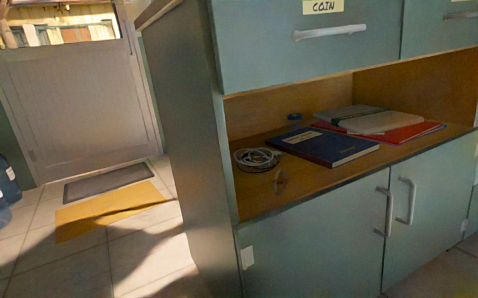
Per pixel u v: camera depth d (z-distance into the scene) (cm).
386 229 67.5
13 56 189.2
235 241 54.0
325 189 60.8
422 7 57.7
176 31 51.1
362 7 50.6
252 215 54.4
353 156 72.4
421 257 87.2
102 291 107.4
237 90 43.6
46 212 175.0
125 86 226.8
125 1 208.0
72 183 212.4
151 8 57.8
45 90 203.3
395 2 53.9
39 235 150.7
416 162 71.9
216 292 81.7
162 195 176.1
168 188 185.5
